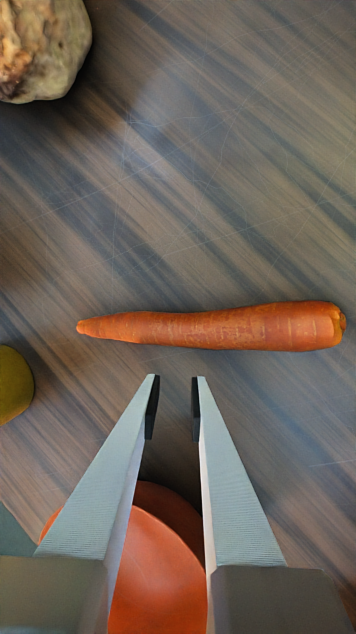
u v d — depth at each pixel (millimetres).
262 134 208
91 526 55
